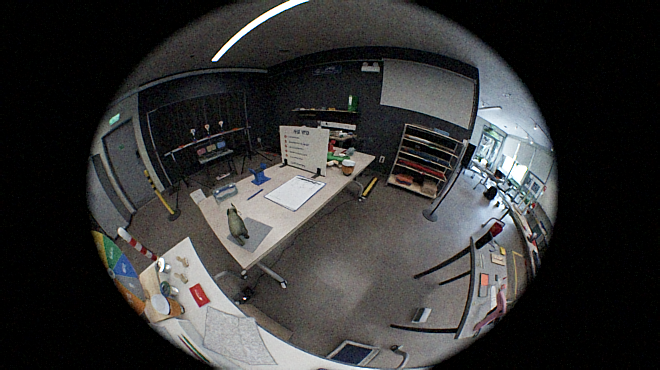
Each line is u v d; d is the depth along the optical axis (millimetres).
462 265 749
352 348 275
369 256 1068
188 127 1508
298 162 993
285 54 1424
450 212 1536
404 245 1144
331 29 591
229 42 483
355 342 336
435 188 1628
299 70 1864
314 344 332
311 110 2390
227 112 2030
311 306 657
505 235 778
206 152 1742
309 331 449
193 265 297
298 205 655
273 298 685
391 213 1566
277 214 604
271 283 803
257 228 522
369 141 2173
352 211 1594
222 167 2566
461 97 807
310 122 2583
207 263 814
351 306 654
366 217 1509
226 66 1331
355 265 993
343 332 439
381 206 1681
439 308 427
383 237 1254
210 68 1092
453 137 1277
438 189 1849
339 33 690
